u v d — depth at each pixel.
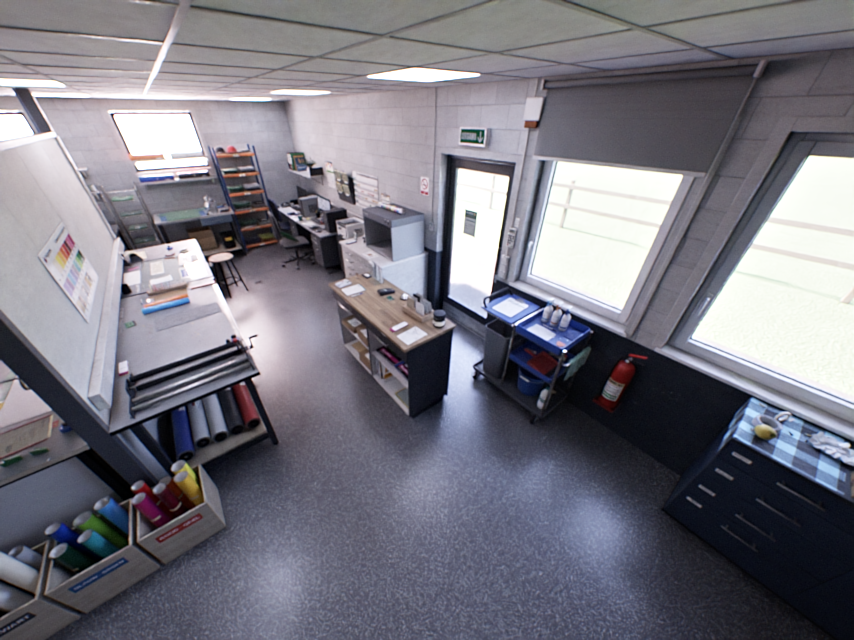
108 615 1.790
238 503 2.304
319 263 5.702
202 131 5.620
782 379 1.854
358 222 5.112
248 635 1.720
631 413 2.616
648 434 2.561
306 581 1.919
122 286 3.167
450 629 1.739
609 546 2.070
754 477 1.683
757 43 1.200
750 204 1.726
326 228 5.248
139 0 0.720
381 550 2.054
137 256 3.836
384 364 2.939
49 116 4.522
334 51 1.311
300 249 6.638
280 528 2.165
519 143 2.576
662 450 2.514
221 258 4.656
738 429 1.721
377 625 1.753
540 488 2.392
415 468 2.529
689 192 1.910
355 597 1.855
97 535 1.795
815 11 0.823
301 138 6.131
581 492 2.366
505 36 1.082
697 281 1.947
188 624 1.758
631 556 2.023
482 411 3.012
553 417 2.951
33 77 2.227
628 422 2.666
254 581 1.919
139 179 5.227
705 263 1.886
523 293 3.085
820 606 1.648
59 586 1.622
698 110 1.676
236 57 1.465
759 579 1.840
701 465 1.994
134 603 1.834
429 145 3.408
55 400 1.562
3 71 1.920
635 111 1.887
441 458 2.602
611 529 2.155
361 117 4.252
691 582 1.911
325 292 5.032
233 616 1.785
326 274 5.598
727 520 1.868
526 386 2.934
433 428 2.851
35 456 1.683
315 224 5.687
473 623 1.759
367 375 3.431
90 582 1.721
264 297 4.899
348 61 1.557
